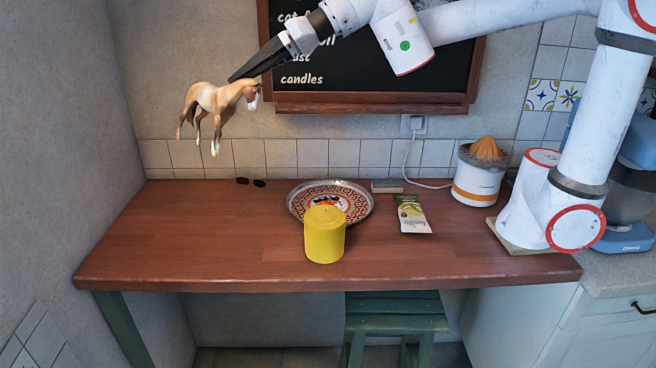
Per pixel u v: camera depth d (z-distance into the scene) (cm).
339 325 154.1
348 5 55.7
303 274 77.3
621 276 76.3
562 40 94.7
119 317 86.5
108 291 81.8
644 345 95.3
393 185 106.2
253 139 107.4
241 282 75.6
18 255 59.2
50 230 68.5
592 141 57.6
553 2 59.7
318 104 99.3
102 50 86.4
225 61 96.0
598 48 54.1
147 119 103.4
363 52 95.0
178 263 79.4
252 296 142.9
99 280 74.3
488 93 103.2
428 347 105.8
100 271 76.1
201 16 89.7
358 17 57.2
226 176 113.5
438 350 159.7
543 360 93.5
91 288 75.5
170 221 93.4
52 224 69.1
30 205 62.8
